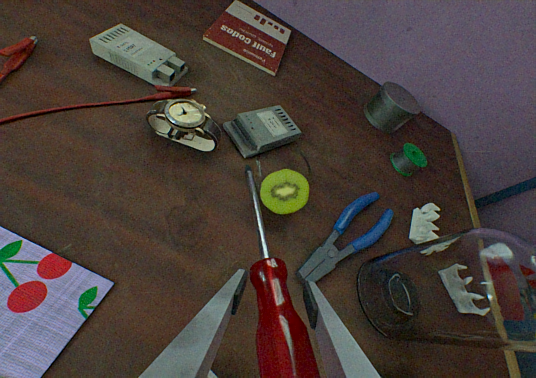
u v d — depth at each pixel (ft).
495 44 1.613
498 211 2.596
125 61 0.979
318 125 1.366
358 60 1.990
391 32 1.770
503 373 0.970
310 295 0.360
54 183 0.695
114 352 0.562
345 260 0.955
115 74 0.988
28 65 0.856
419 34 1.720
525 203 2.409
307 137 1.270
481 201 2.249
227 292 0.318
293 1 1.848
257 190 0.964
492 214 2.654
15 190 0.650
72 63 0.934
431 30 1.679
